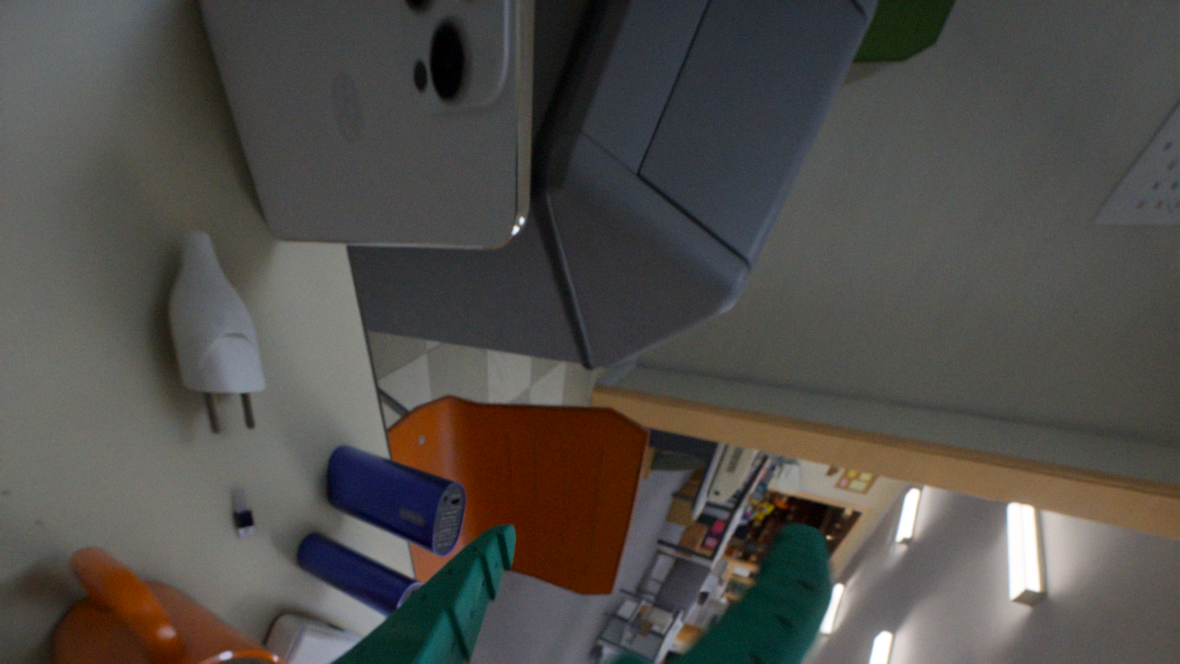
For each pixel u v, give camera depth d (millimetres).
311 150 172
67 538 201
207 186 189
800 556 78
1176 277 1340
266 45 158
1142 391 1498
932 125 1430
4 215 150
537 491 839
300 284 235
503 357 1566
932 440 1687
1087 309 1465
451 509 266
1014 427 1683
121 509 213
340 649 342
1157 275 1356
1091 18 1190
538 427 732
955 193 1481
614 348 733
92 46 150
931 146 1454
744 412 1936
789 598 72
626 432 662
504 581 2389
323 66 150
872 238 1646
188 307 181
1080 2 1187
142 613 163
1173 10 1127
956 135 1415
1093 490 1450
